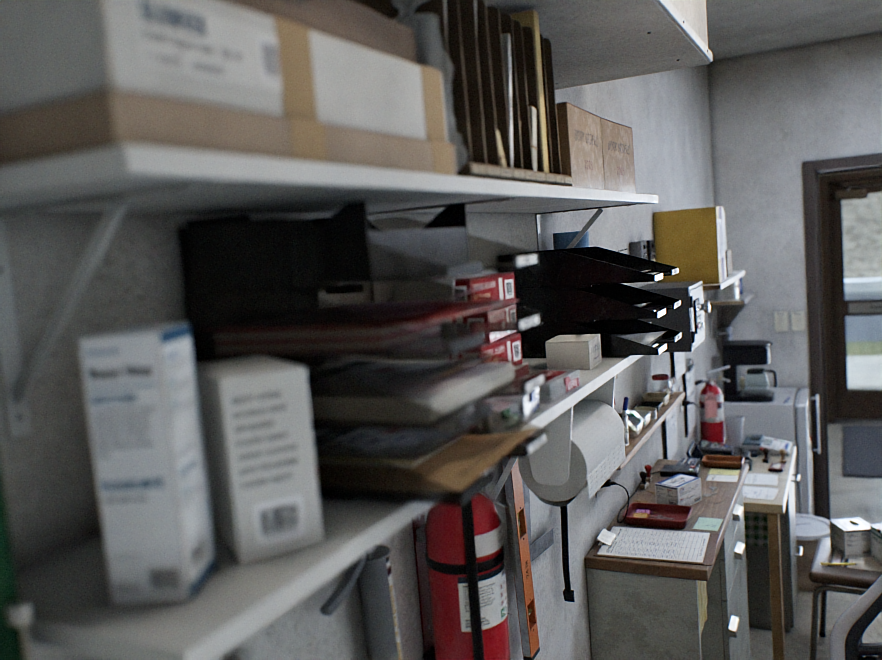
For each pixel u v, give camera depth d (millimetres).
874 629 3469
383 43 849
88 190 576
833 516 4803
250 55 625
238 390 668
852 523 3209
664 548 2216
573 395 1295
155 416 598
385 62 804
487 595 1286
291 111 668
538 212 1901
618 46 1595
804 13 3681
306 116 686
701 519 2423
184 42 564
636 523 2414
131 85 523
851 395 6955
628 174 1756
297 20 703
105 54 508
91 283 792
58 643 591
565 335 1607
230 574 659
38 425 736
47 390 745
